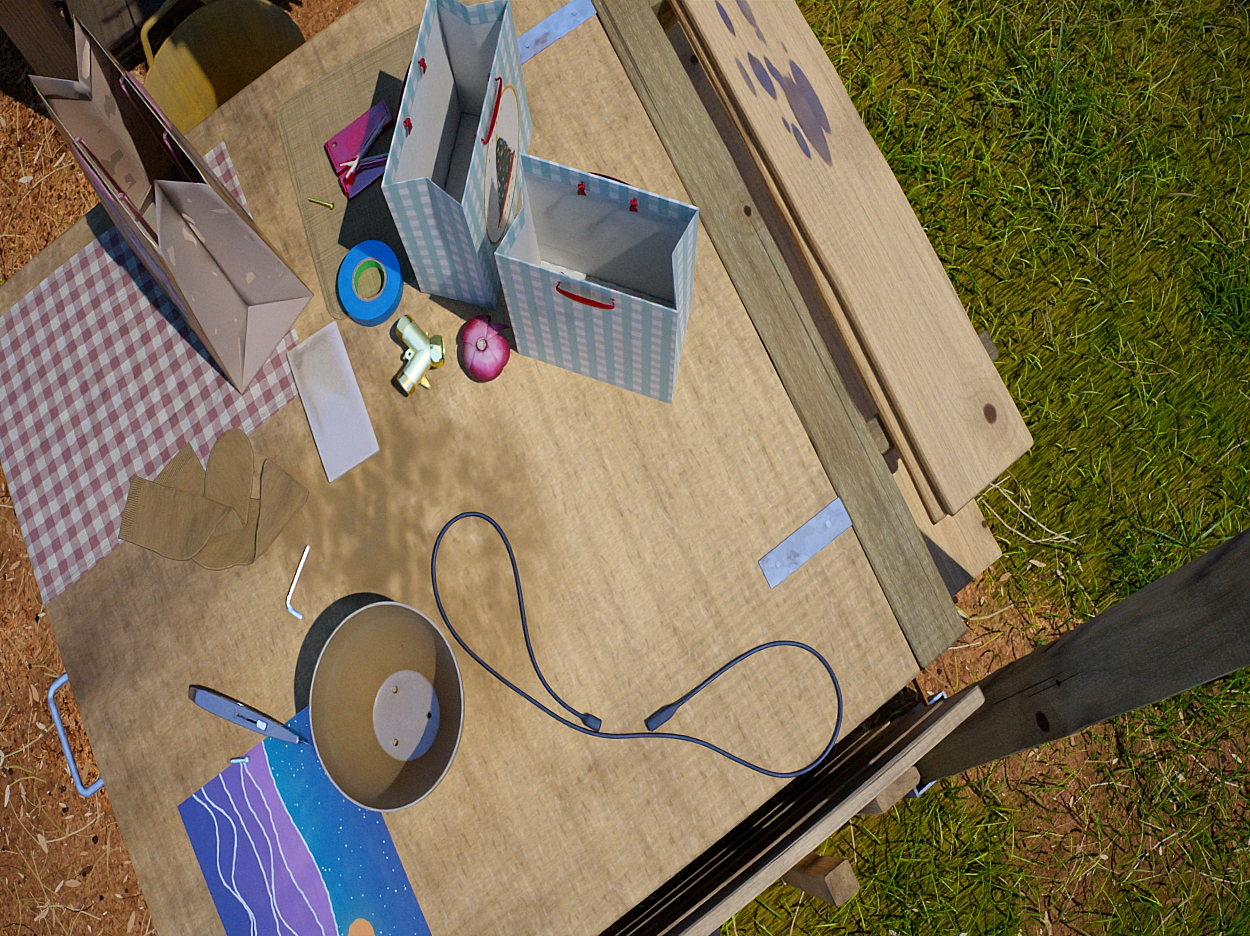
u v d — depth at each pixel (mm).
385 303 1416
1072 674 1431
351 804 1327
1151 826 2194
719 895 1413
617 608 1369
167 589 1376
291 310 1424
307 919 1303
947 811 2190
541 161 1201
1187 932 2145
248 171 1477
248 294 1354
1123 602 1387
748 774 1333
